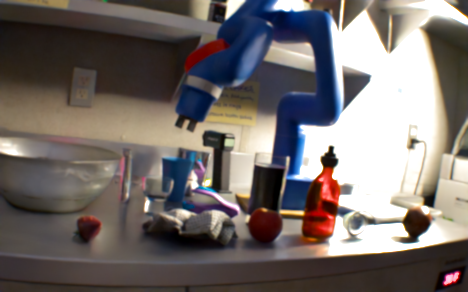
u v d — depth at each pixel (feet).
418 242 2.648
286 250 2.229
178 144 4.240
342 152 5.168
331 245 2.419
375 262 2.385
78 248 1.761
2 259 1.477
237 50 2.495
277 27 3.020
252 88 4.508
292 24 2.904
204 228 2.013
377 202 4.123
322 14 2.778
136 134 4.040
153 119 4.097
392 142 5.557
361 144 5.296
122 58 3.887
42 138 3.591
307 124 3.117
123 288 1.753
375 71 4.244
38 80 3.555
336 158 2.470
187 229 2.046
